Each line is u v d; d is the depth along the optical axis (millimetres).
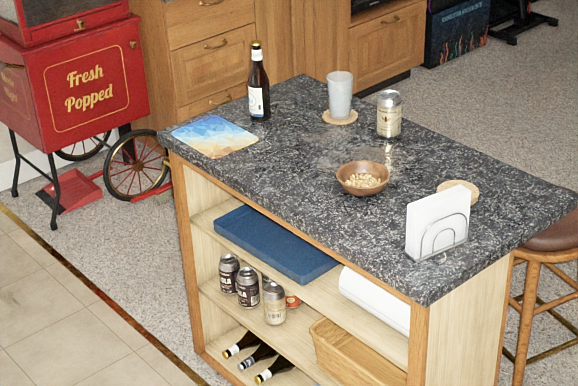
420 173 2212
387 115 2319
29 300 3296
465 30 4973
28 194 3935
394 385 2354
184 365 2969
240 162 2290
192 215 2622
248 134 2412
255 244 2481
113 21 3491
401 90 4690
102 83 3536
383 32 4402
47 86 3375
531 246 2423
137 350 3043
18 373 2967
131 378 2928
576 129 4262
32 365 2998
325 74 4234
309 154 2312
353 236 1992
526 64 4912
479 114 4428
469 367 2117
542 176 3910
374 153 2305
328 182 2191
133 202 3728
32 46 3301
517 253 2451
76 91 3470
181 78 3656
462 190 1901
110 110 3613
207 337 2888
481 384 2201
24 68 3304
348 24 4203
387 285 1932
